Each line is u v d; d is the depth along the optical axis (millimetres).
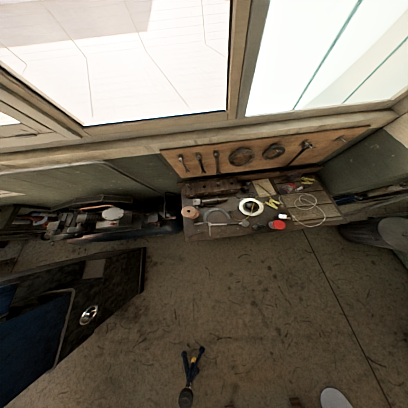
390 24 330
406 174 597
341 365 1108
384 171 655
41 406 1091
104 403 1081
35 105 401
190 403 879
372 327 1202
